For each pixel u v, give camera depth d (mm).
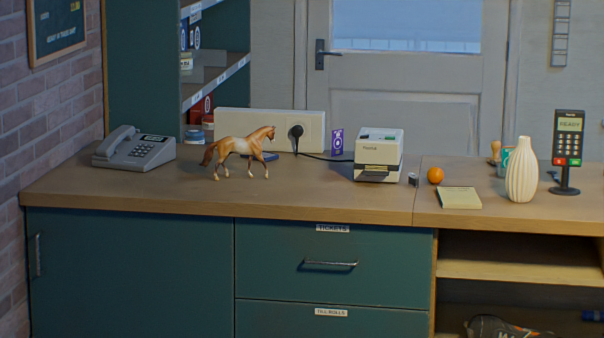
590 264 3158
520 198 3098
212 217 3130
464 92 5368
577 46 5235
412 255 3072
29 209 3205
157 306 3220
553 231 2966
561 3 5152
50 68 3379
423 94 5409
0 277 3076
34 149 3282
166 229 3159
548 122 5341
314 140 3645
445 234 3416
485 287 3667
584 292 3623
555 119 3171
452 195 3123
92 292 3240
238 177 3344
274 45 5443
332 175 3381
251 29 5441
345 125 5495
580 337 3413
